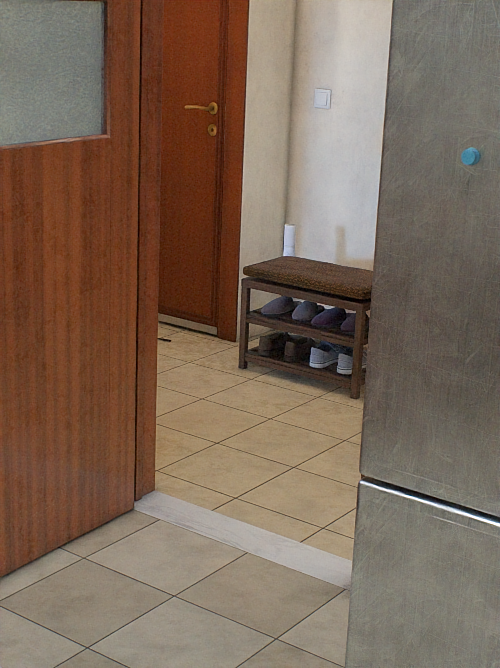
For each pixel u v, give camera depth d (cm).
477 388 198.7
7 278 293.0
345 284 459.2
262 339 488.5
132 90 319.1
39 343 307.5
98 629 290.5
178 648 283.6
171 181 537.2
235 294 526.8
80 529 337.2
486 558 204.6
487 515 204.7
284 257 498.8
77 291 316.1
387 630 220.8
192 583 315.0
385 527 216.1
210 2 503.4
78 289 316.3
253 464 396.1
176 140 530.4
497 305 193.3
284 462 398.9
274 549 336.2
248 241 525.4
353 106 512.0
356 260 527.5
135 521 350.1
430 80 192.1
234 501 366.7
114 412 340.0
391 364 208.0
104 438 338.4
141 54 325.1
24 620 293.2
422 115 194.3
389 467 212.8
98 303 324.4
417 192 197.8
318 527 351.2
